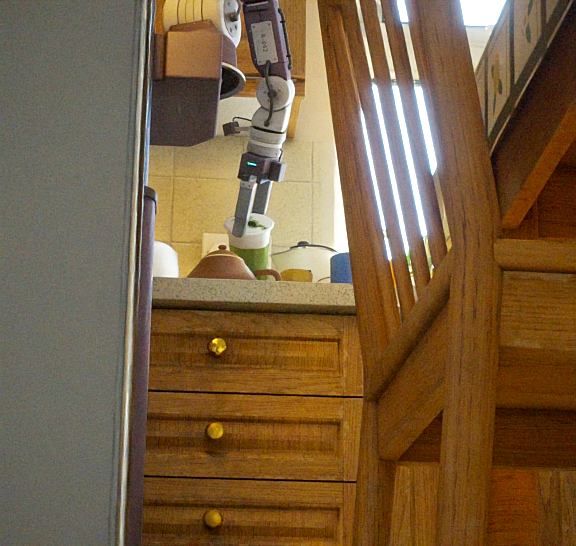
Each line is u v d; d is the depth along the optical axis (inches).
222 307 99.67
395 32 46.65
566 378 49.56
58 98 29.25
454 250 39.59
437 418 53.07
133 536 77.16
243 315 99.89
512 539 55.58
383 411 51.47
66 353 28.04
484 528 37.10
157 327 99.20
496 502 56.19
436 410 45.23
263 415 97.85
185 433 97.14
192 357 98.90
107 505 27.97
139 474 78.42
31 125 28.61
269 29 108.02
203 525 95.37
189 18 95.90
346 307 99.30
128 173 30.08
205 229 126.43
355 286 54.46
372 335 53.52
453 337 38.62
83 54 29.98
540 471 98.15
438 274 41.17
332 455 97.55
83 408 28.05
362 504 51.72
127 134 30.38
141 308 80.96
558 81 50.21
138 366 79.92
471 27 142.36
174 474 96.20
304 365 99.40
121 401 28.63
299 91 118.48
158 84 90.10
